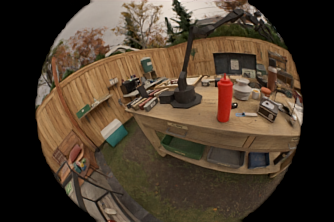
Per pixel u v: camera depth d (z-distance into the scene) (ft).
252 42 3.708
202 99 1.599
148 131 2.651
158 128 1.980
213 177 2.074
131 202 1.576
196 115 1.247
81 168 1.508
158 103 1.988
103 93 5.126
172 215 1.073
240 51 5.548
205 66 9.413
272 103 0.560
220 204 0.984
